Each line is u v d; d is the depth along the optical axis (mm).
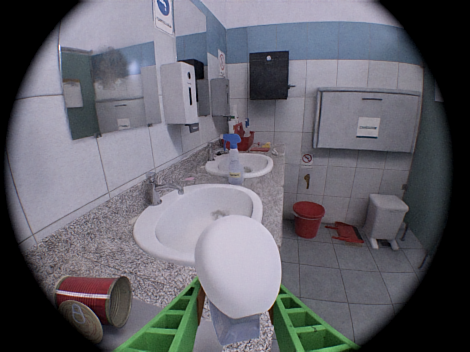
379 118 1439
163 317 78
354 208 1829
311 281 1292
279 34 1544
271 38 1571
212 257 80
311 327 67
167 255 471
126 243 535
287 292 97
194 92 911
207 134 1393
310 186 1884
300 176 1880
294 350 57
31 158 379
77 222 484
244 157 1422
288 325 69
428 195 1286
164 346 65
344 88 1458
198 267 81
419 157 1439
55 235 423
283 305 85
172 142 962
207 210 881
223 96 1372
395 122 1412
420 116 1415
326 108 1532
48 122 413
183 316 77
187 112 859
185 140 1088
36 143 389
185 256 466
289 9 1458
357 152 1669
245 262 79
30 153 376
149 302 361
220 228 90
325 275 1330
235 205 861
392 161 1603
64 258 443
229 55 1706
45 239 401
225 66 1691
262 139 1867
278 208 704
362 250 1534
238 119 1764
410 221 1496
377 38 1345
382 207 1474
